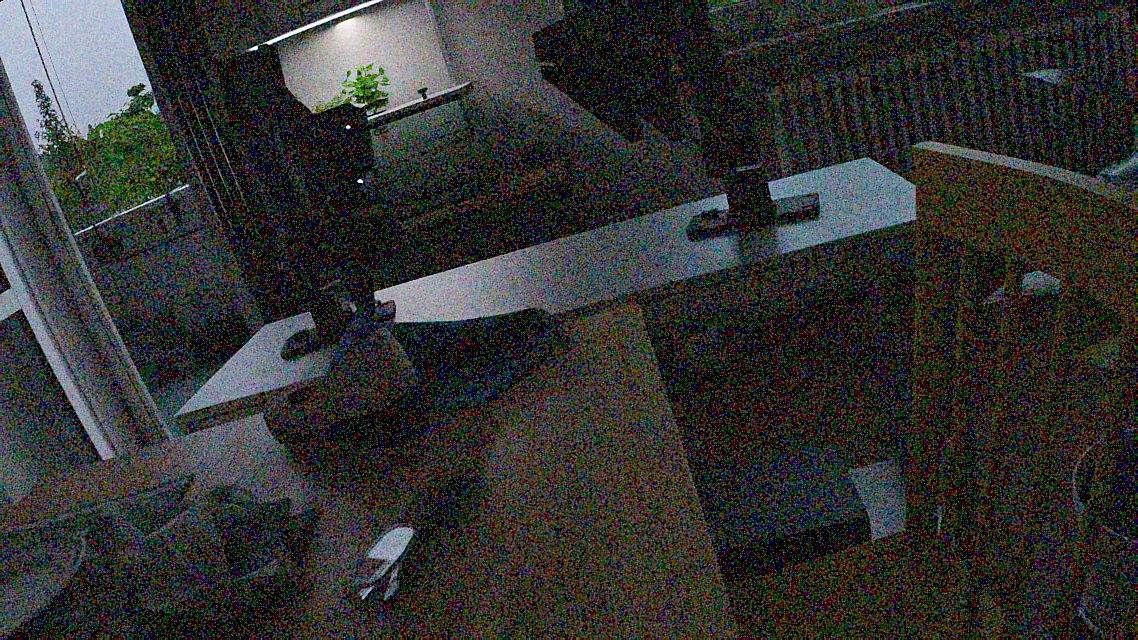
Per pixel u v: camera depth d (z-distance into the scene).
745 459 1.790
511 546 0.496
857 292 2.423
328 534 0.574
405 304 1.171
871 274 1.220
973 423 0.983
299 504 0.632
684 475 0.514
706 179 2.273
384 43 2.077
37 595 0.587
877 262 0.899
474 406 0.711
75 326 2.616
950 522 0.703
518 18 2.070
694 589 0.411
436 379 0.795
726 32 2.125
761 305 2.200
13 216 2.378
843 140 2.129
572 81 0.594
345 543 0.555
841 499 1.182
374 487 0.623
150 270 4.023
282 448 0.752
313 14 1.822
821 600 0.746
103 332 2.690
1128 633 0.438
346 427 0.671
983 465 1.498
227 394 1.034
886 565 0.760
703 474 1.786
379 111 2.044
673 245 1.045
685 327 2.250
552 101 2.166
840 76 2.046
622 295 0.926
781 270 0.907
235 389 1.044
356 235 0.738
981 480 1.460
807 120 2.108
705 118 0.939
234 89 0.925
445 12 2.053
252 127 0.986
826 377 2.016
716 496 1.289
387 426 0.640
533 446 0.610
